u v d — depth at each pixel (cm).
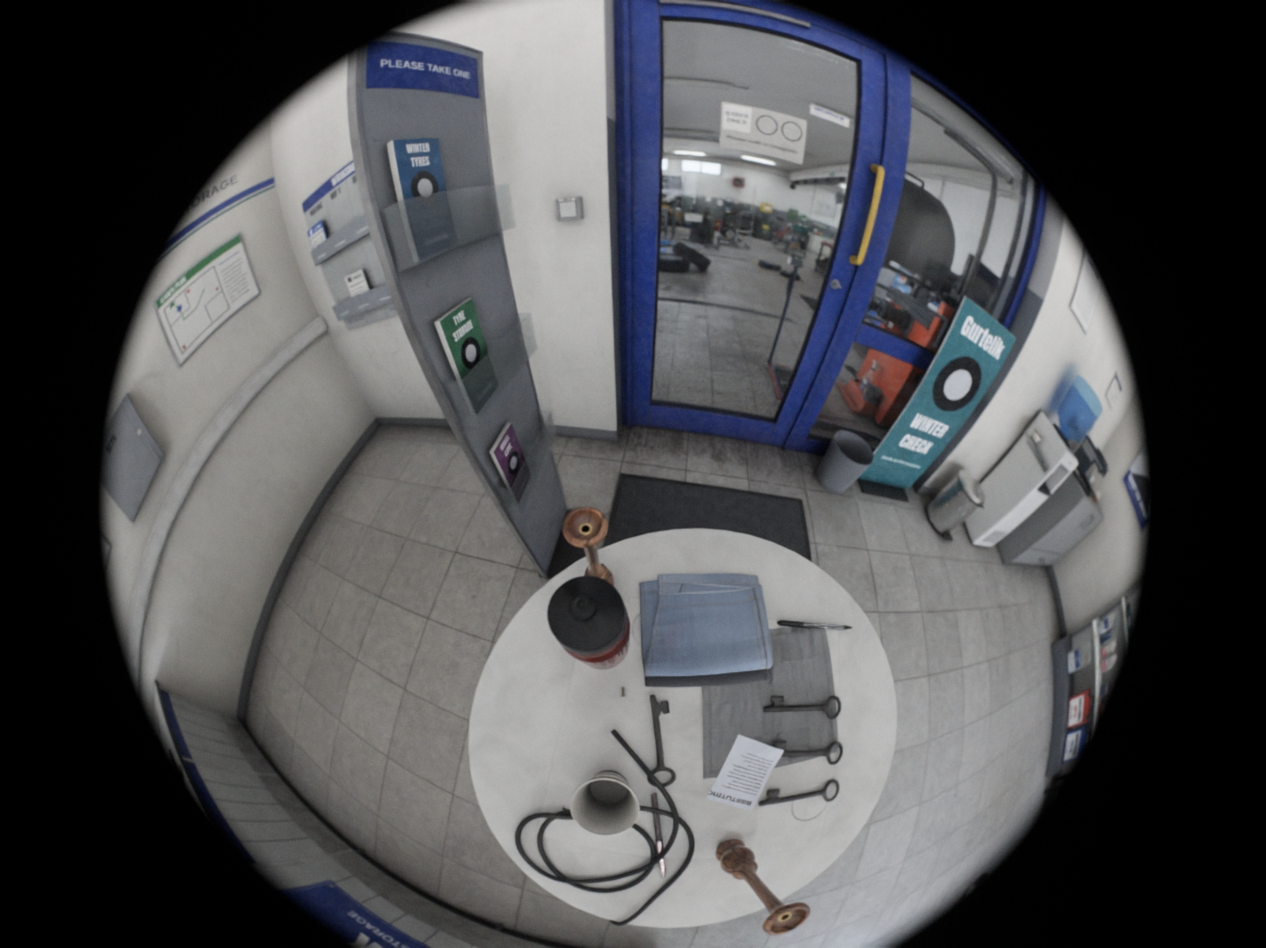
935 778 50.2
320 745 64.2
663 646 37.4
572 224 78.8
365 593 112.7
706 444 164.9
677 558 46.7
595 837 23.2
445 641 103.7
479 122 23.9
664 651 36.9
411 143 15.7
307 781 48.9
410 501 144.6
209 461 55.8
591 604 21.8
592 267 92.2
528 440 87.3
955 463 115.5
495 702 33.9
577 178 64.3
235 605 70.6
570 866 20.1
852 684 33.0
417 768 71.1
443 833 55.7
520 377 75.1
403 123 12.5
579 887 17.5
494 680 35.7
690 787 27.4
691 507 140.1
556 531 126.2
